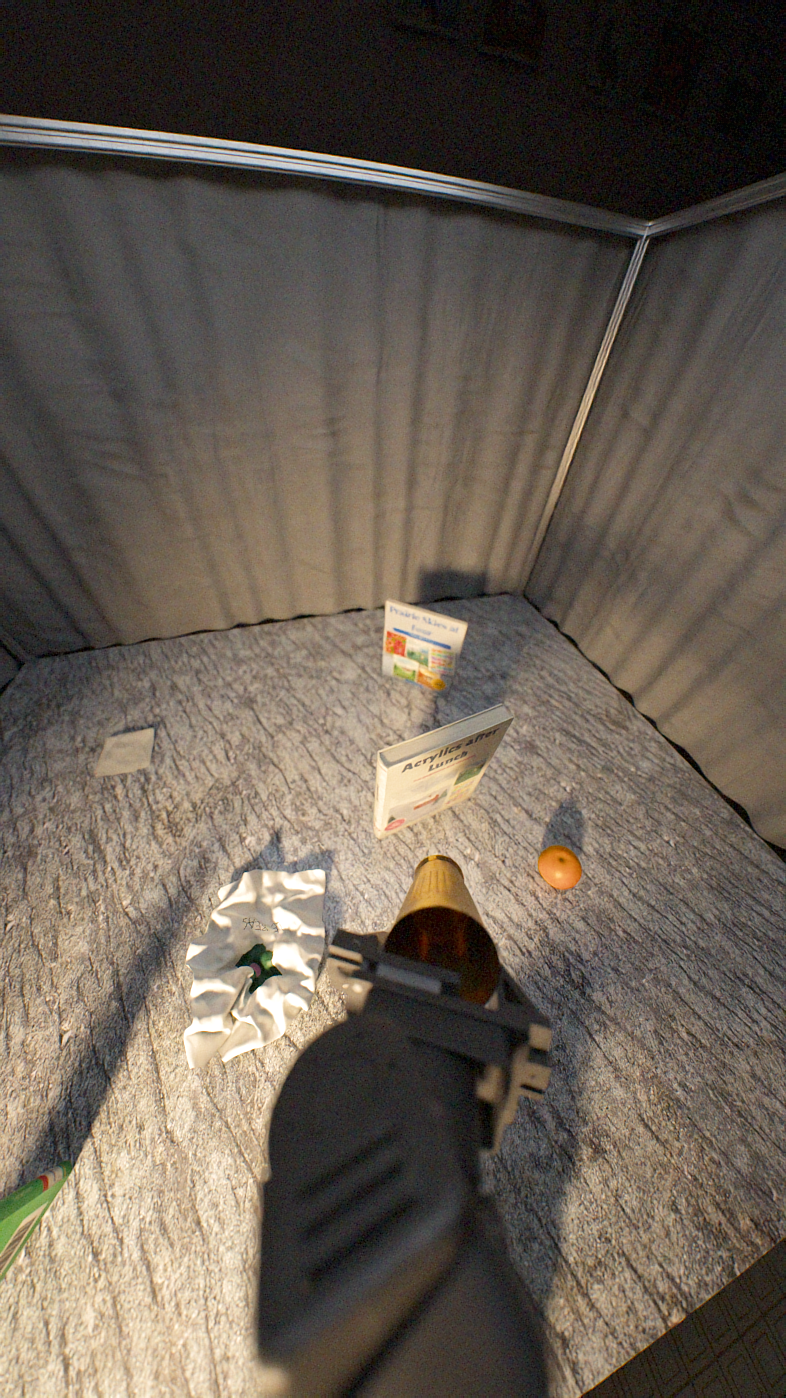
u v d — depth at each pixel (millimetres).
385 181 466
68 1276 272
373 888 537
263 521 839
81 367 556
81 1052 382
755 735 593
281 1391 51
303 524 878
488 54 723
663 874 549
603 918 503
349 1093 100
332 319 595
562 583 1024
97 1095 357
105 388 588
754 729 596
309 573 987
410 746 427
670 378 624
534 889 536
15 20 567
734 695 622
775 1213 299
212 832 594
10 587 776
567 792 664
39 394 556
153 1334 254
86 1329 254
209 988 383
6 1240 259
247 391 643
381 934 241
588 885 539
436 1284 60
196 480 739
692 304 558
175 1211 302
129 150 394
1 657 834
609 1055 391
